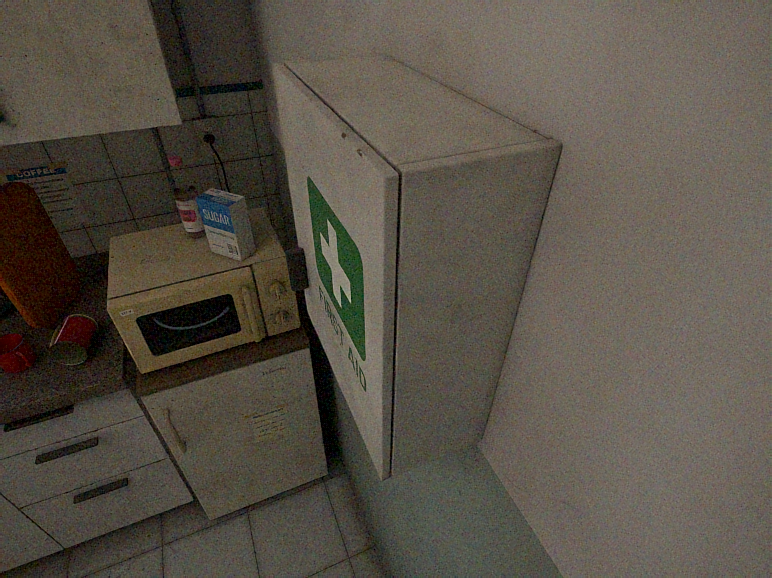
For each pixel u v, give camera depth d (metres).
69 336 1.173
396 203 0.280
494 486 0.548
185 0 1.201
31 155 1.263
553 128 0.311
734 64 0.201
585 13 0.265
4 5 0.835
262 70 1.335
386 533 1.337
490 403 0.495
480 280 0.358
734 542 0.261
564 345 0.359
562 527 0.428
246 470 1.580
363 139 0.317
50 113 0.961
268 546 1.659
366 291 0.362
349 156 0.315
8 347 1.203
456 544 0.742
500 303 0.388
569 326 0.347
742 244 0.216
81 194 1.375
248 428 1.446
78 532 1.531
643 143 0.251
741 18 0.194
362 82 0.424
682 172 0.235
